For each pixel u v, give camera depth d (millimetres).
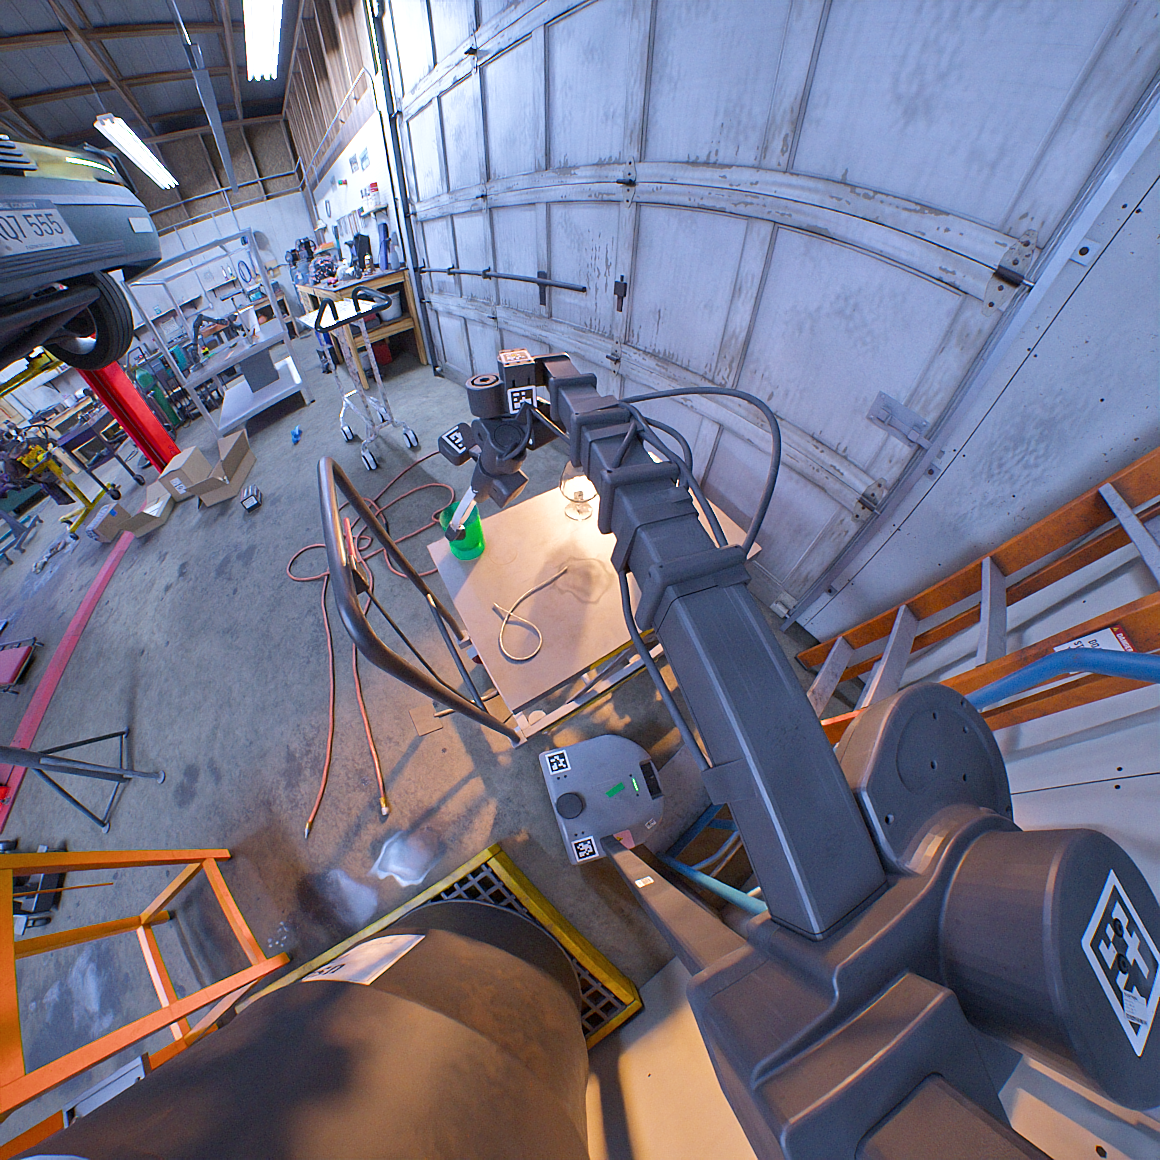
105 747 812
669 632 190
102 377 1237
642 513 211
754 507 1233
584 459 282
